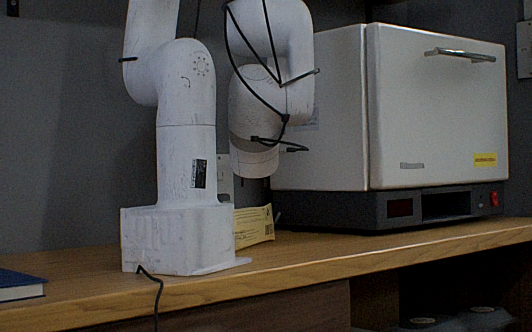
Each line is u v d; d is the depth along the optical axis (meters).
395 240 1.198
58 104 1.209
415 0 1.846
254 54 0.997
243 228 1.122
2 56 1.143
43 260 1.057
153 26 1.037
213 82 0.950
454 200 1.472
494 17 1.676
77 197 1.229
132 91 1.011
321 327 1.008
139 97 1.008
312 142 1.348
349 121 1.278
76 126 1.231
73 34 1.229
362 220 1.264
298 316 0.978
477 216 1.456
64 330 0.735
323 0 1.653
